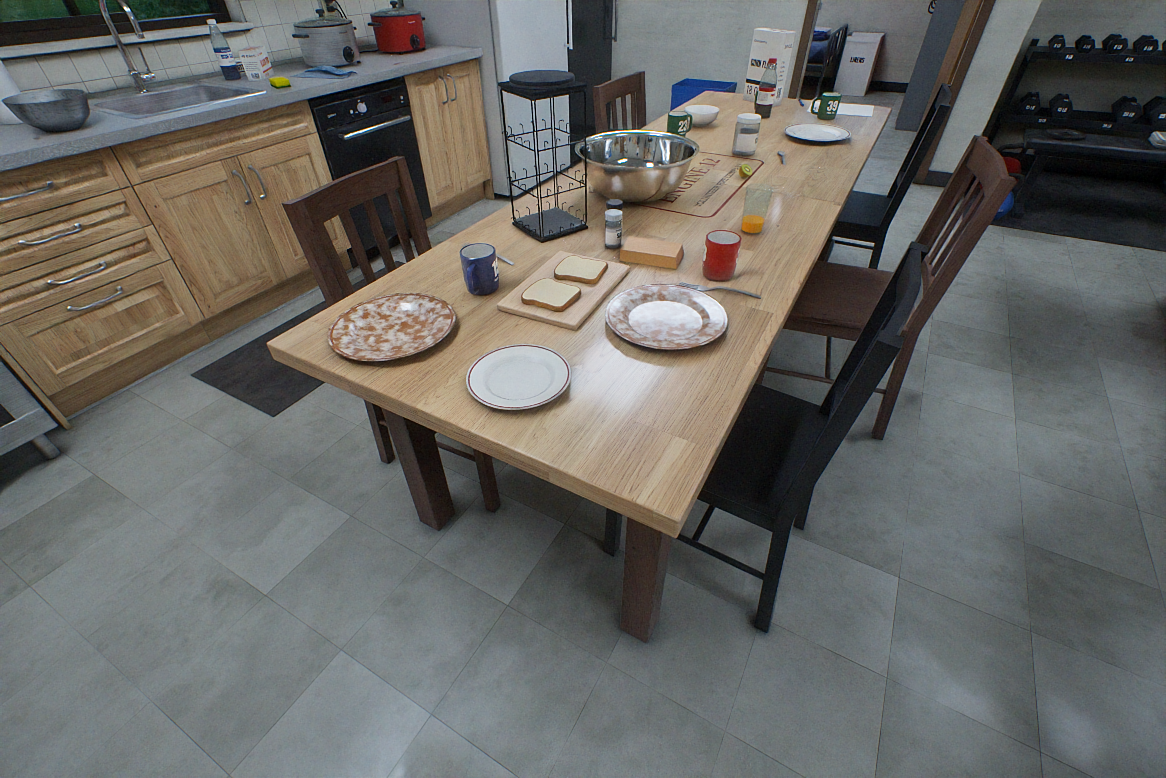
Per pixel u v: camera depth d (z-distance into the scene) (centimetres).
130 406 212.9
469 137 339.0
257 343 244.5
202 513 172.1
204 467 187.3
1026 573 151.9
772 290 125.4
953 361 227.3
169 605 148.3
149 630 143.1
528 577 152.9
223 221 227.7
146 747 122.3
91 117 199.7
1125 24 346.9
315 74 261.0
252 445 195.2
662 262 134.5
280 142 239.0
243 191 230.9
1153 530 162.3
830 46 542.3
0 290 175.8
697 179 184.3
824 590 148.6
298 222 131.5
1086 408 203.8
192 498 176.9
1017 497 172.2
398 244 324.5
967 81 345.8
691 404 95.1
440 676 132.7
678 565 155.1
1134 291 268.6
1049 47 345.6
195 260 223.0
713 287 125.6
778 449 127.9
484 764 118.5
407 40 303.3
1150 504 169.6
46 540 165.4
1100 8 348.2
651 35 421.9
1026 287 273.4
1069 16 356.4
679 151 175.0
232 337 249.4
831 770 116.8
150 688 131.9
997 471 180.6
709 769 117.1
